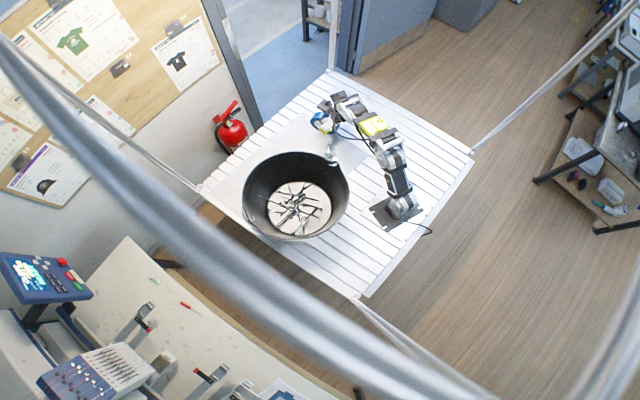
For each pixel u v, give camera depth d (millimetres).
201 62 1054
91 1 540
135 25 708
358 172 1217
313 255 1116
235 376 1014
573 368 1643
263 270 120
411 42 2438
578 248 1910
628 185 1854
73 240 1142
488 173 2077
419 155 1244
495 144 2147
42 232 948
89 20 579
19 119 605
